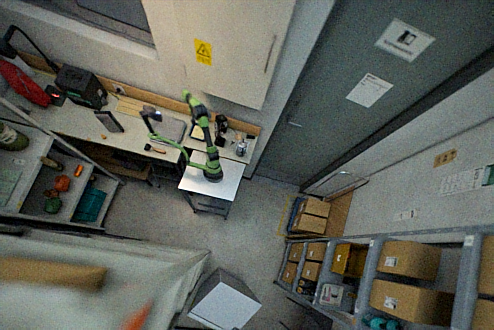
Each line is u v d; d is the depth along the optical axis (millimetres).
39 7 817
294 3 560
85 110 1108
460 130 996
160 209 1958
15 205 998
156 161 1253
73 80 975
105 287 434
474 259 577
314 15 640
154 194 1955
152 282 228
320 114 1150
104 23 840
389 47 754
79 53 944
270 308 2133
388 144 1197
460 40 694
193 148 1227
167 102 1152
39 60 1010
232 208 2119
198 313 1158
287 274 1941
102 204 1724
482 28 653
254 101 948
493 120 889
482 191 843
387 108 1027
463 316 554
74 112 1095
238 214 2129
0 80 1004
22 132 1026
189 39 712
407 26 682
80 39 871
